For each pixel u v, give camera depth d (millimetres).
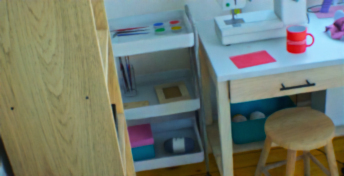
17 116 1129
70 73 1092
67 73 1091
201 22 2274
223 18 2077
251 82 1819
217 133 2426
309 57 1832
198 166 2510
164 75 2401
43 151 1184
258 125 2276
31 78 1087
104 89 1122
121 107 1637
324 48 1888
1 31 1026
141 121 2566
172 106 2123
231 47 1986
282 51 1903
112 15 2267
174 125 2550
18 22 1021
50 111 1133
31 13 1015
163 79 2411
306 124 1976
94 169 1228
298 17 1994
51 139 1170
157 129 2549
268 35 1992
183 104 2125
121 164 1230
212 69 1878
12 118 1130
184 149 2323
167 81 2414
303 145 1852
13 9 1006
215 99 2554
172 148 2327
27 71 1077
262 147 2298
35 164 1200
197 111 2485
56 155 1194
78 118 1151
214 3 2298
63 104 1128
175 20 2241
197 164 2525
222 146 1966
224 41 1982
